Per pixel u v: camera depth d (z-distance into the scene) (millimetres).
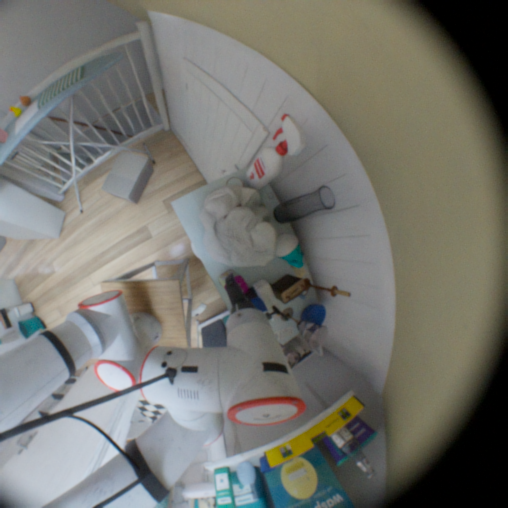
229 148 572
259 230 306
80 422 390
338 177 218
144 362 123
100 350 168
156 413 1073
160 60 491
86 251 1161
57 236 1074
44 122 805
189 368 108
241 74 251
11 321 810
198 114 603
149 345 310
